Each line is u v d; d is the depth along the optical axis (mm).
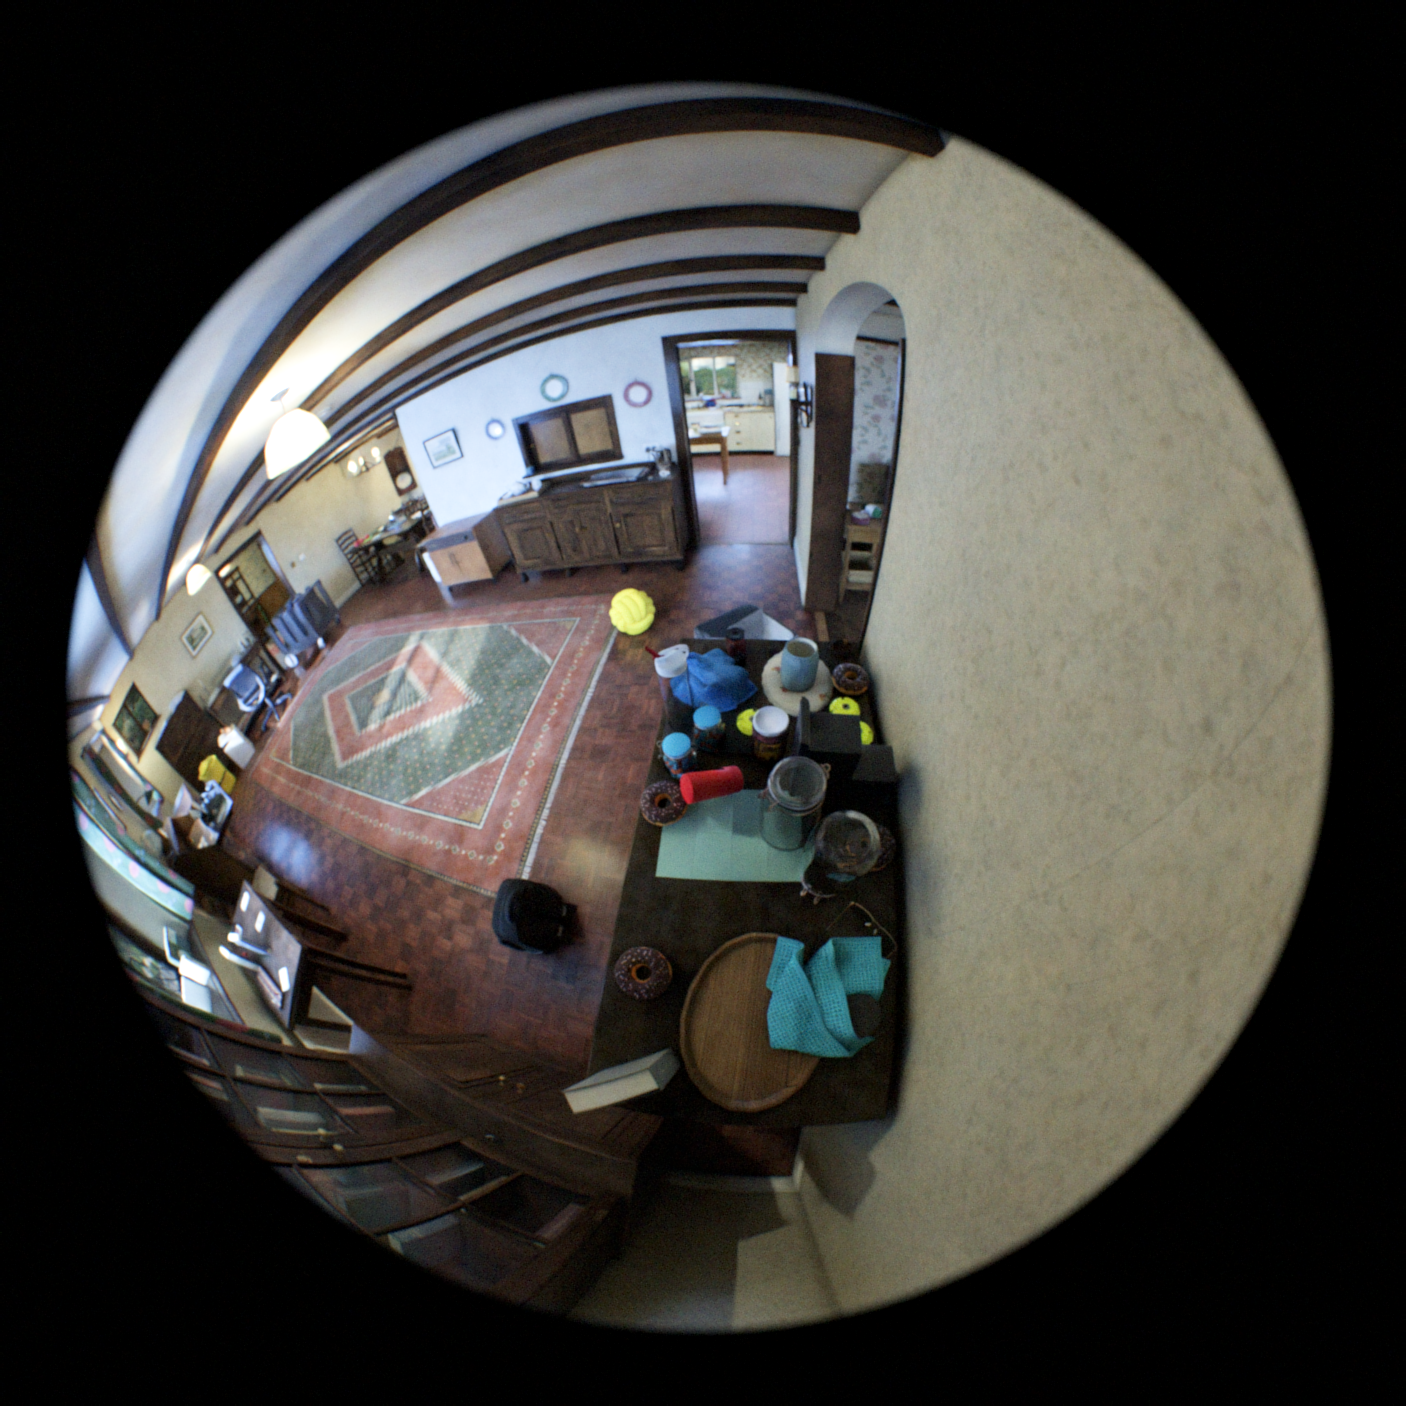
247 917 685
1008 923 316
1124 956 127
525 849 1724
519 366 2170
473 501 3244
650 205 352
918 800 668
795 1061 466
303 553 3441
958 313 269
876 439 2457
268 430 634
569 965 1354
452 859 1691
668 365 2210
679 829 800
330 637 3724
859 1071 433
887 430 2371
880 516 2279
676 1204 471
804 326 1523
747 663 1109
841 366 1402
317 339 320
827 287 850
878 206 231
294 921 1029
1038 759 321
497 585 3589
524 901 1230
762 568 3187
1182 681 122
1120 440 127
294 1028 466
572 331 1839
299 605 3000
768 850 750
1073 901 218
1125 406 100
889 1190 211
